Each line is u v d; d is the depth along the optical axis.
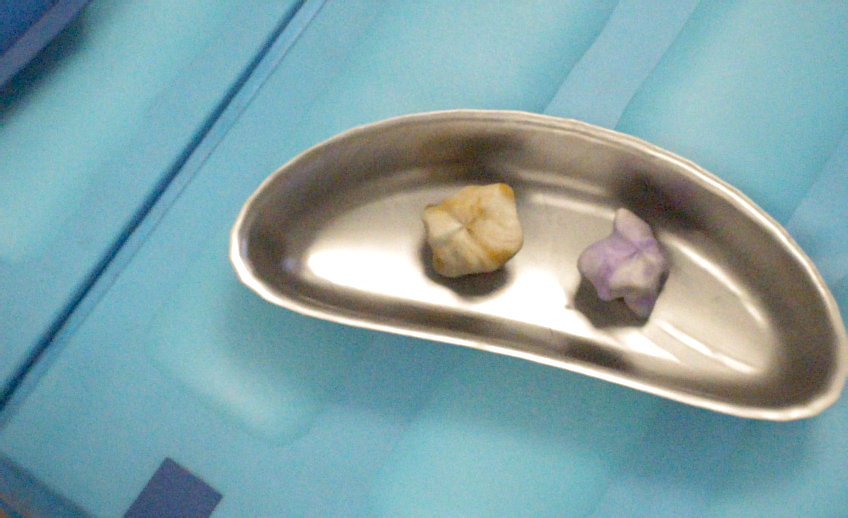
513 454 0.651
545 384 0.658
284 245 0.664
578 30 0.697
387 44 0.695
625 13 0.703
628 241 0.644
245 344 0.662
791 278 0.640
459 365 0.664
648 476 0.654
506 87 0.689
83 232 0.680
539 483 0.648
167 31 0.697
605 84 0.695
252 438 0.658
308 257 0.668
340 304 0.657
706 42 0.695
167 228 0.680
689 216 0.661
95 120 0.687
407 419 0.660
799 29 0.694
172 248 0.678
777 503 0.646
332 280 0.666
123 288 0.674
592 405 0.656
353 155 0.652
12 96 0.688
